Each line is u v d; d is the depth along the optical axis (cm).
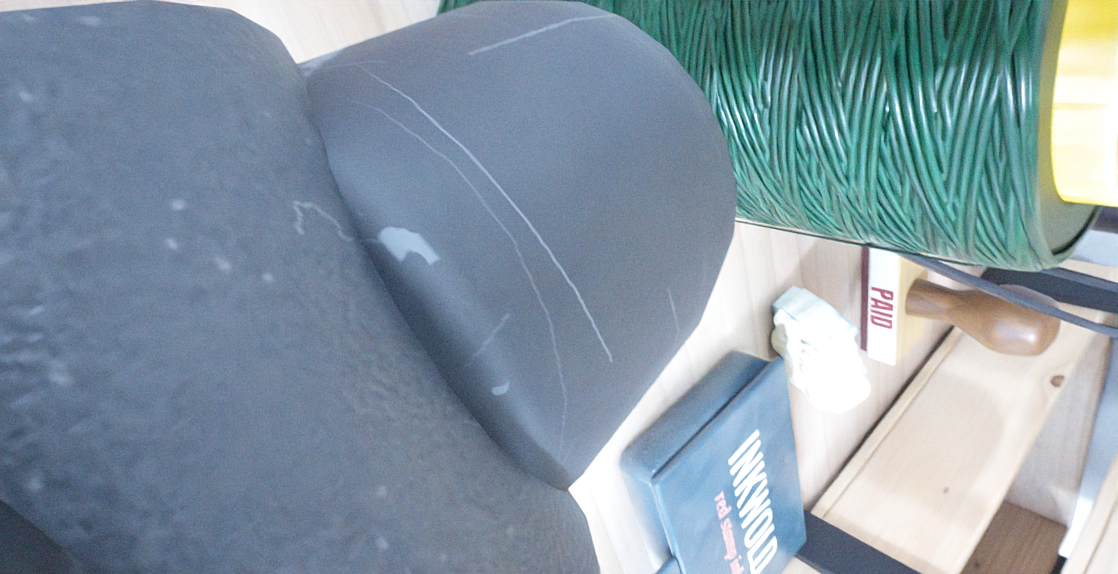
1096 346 38.9
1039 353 23.3
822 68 5.9
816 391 22.9
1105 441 46.6
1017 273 37.7
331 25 11.2
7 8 8.4
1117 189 5.7
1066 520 47.2
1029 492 48.5
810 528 27.4
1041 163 5.4
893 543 26.3
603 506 19.4
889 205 6.4
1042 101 5.0
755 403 19.9
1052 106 5.3
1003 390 31.3
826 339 20.7
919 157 5.6
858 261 27.0
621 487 19.8
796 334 21.6
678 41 7.2
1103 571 22.9
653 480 17.8
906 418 31.7
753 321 22.5
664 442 19.0
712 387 20.4
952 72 5.1
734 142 7.3
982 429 29.8
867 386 22.2
